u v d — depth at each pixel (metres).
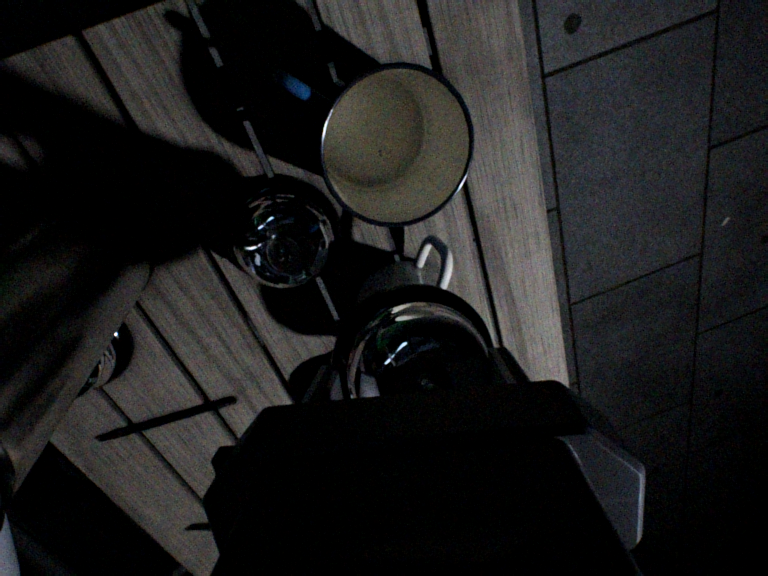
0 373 0.151
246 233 0.279
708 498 1.824
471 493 0.094
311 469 0.109
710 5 0.898
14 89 0.254
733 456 1.713
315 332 0.369
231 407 0.387
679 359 1.384
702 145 1.046
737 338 1.393
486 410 0.118
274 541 0.090
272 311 0.352
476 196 0.341
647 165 1.041
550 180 1.007
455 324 0.190
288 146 0.297
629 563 0.075
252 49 0.268
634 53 0.913
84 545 1.240
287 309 0.354
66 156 0.274
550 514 0.086
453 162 0.262
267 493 0.103
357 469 0.107
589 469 0.110
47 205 0.285
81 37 0.720
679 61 0.940
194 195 0.300
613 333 1.273
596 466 0.109
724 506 1.884
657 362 1.369
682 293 1.255
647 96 0.962
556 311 0.411
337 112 0.292
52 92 0.258
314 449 0.114
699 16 0.906
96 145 0.274
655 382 1.412
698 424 1.566
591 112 0.953
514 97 0.312
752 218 1.179
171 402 0.372
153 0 0.717
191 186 0.297
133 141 0.278
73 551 1.242
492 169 0.334
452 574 0.070
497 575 0.072
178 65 0.264
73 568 1.274
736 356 1.434
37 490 1.119
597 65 0.909
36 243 0.218
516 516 0.087
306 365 0.383
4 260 0.197
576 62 0.899
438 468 0.103
